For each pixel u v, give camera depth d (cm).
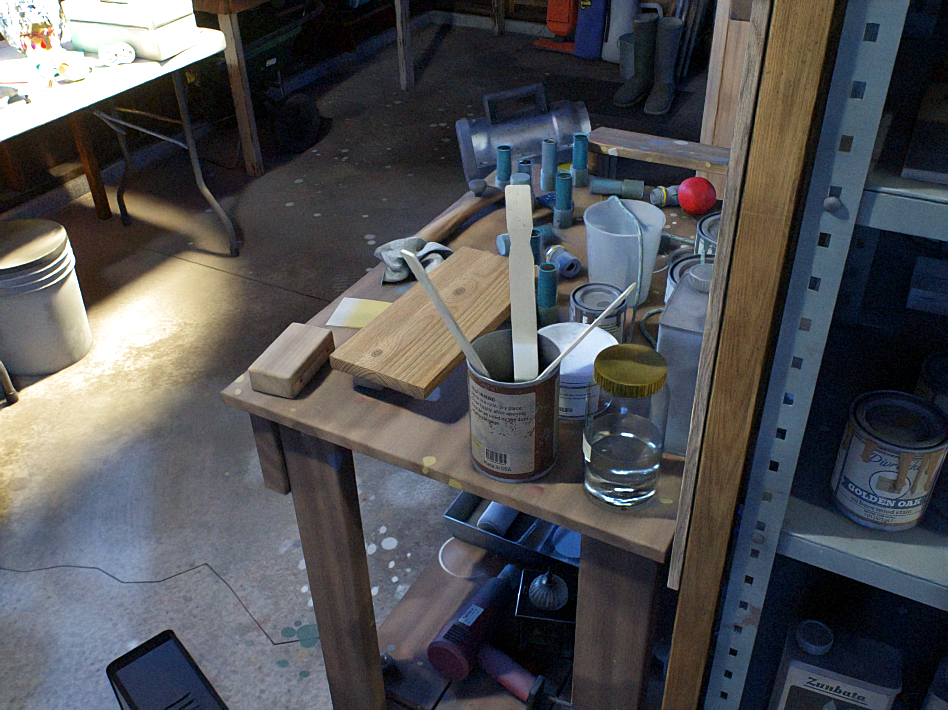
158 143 392.1
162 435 241.4
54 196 352.5
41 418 248.6
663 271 138.3
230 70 351.1
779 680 103.7
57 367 265.6
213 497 221.8
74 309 263.8
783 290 107.7
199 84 368.4
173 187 369.0
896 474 80.8
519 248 98.1
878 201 65.1
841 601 127.7
